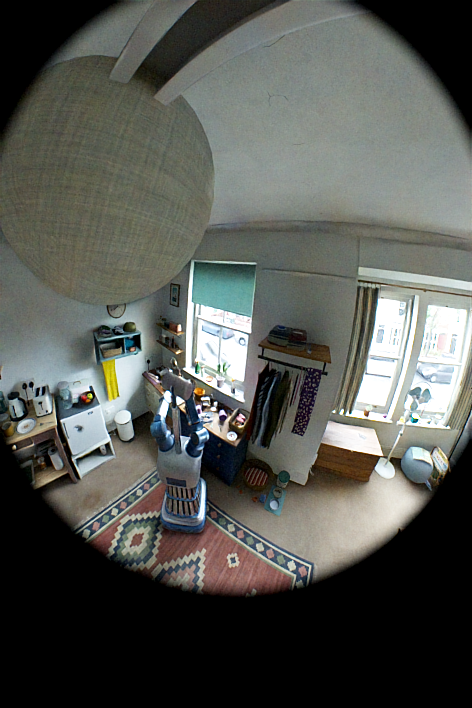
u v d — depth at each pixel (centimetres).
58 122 5.0
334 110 33.6
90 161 7.3
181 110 11.9
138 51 5.1
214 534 73.3
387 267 102.9
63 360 111.9
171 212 14.1
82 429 93.9
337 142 45.9
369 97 24.6
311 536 66.5
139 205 11.2
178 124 11.6
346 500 90.8
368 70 18.3
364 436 133.7
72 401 94.8
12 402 49.1
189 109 13.4
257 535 73.9
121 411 163.3
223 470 131.5
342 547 49.8
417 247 86.7
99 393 148.3
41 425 60.6
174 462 82.1
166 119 10.5
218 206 133.4
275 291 157.6
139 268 14.6
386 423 135.5
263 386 111.7
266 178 84.3
